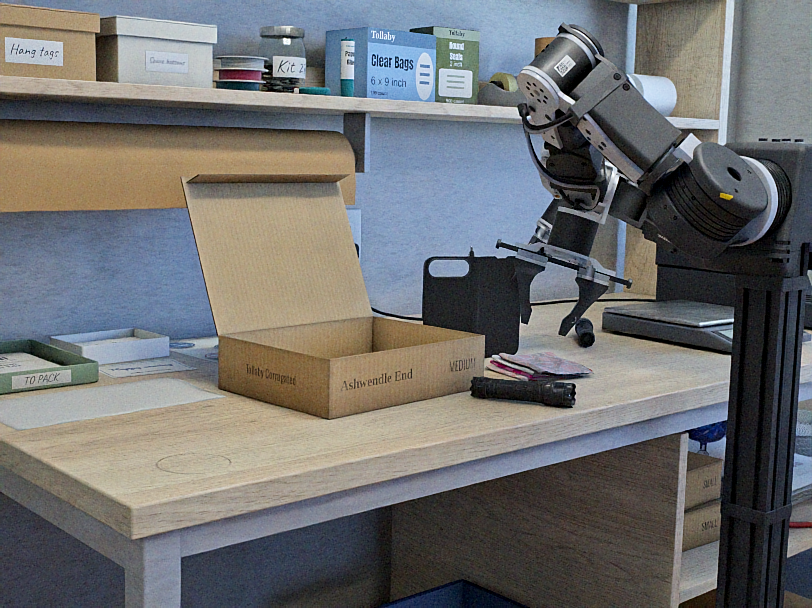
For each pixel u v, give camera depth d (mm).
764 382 1350
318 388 1335
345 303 1638
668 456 1681
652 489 1708
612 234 2634
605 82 1218
